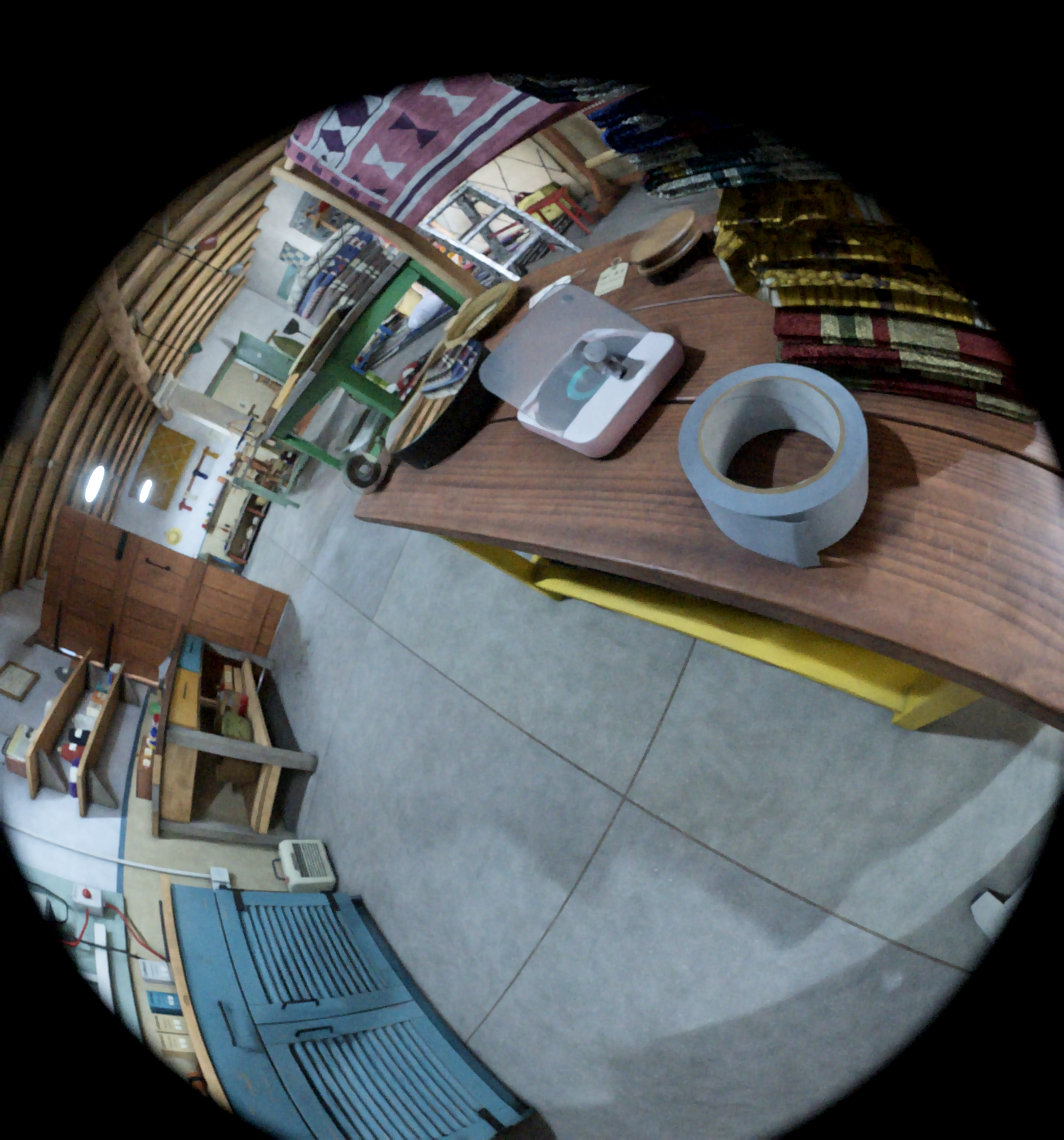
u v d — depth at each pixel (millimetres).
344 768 1498
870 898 386
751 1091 319
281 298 4618
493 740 1013
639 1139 363
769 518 167
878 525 159
